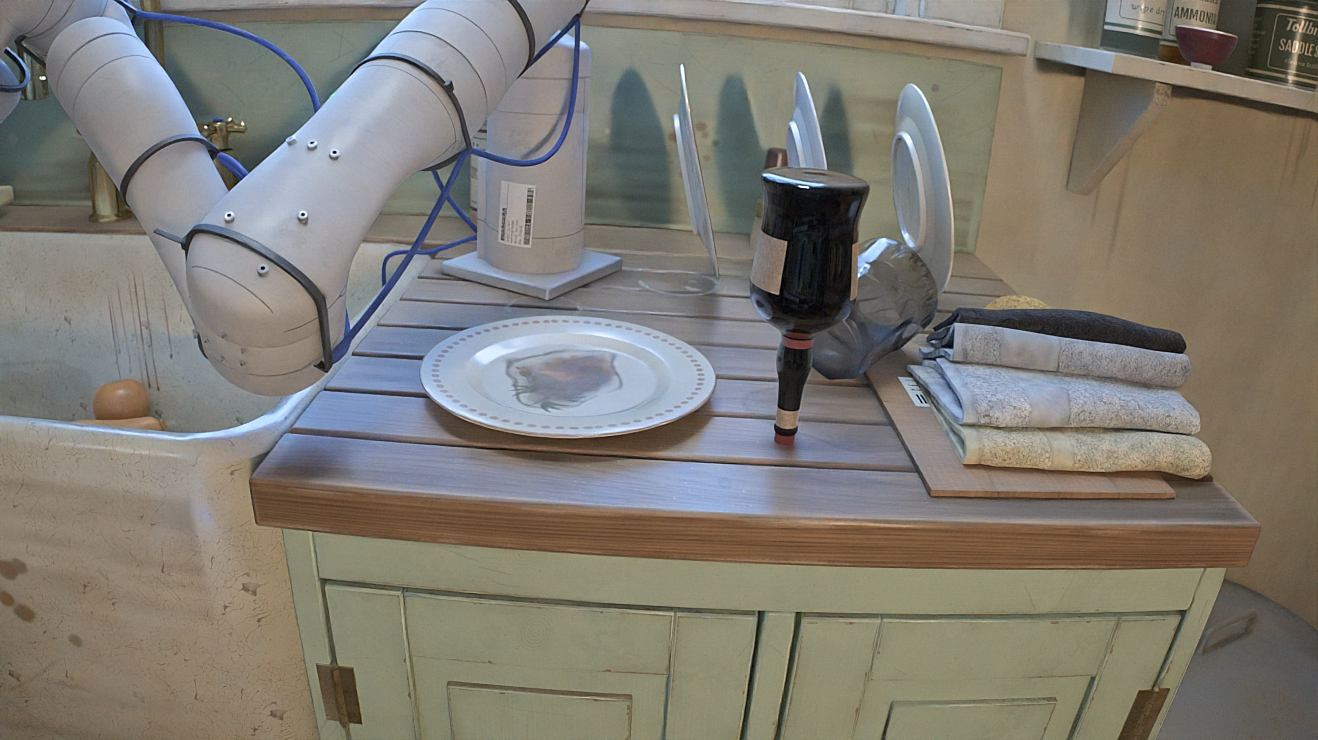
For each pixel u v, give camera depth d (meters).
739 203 1.022
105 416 0.892
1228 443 1.170
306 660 0.534
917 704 0.557
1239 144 1.010
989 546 0.486
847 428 0.582
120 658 0.550
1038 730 0.569
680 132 0.731
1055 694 0.563
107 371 0.944
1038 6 0.952
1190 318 1.098
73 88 0.491
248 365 0.467
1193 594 0.528
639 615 0.521
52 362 0.938
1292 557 1.253
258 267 0.431
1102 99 0.937
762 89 0.974
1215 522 0.491
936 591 0.518
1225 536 0.489
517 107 0.745
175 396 0.957
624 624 0.523
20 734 0.582
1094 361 0.587
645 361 0.638
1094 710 0.562
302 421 0.532
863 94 0.977
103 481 0.497
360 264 0.904
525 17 0.619
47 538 0.513
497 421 0.521
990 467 0.532
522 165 0.646
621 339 0.663
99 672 0.556
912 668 0.541
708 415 0.591
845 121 0.988
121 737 0.580
